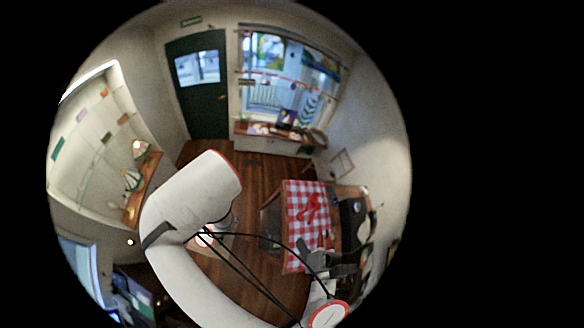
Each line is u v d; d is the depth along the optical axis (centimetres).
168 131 158.4
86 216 21.8
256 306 68.7
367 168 56.3
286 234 49.8
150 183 96.2
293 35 38.4
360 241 25.7
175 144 187.8
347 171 91.9
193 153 205.2
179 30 39.8
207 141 221.2
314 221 51.1
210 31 49.3
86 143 29.5
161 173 116.2
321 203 56.5
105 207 52.7
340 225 45.4
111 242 50.4
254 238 126.0
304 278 82.3
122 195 74.6
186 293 7.8
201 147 212.6
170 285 8.2
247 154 198.9
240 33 55.2
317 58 48.2
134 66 46.4
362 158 64.8
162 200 14.4
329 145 136.8
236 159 193.5
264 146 176.8
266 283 89.6
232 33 52.2
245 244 122.5
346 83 54.1
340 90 71.2
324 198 58.0
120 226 54.4
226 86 124.5
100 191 48.7
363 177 63.4
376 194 38.4
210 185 16.4
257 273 99.5
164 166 121.4
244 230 132.5
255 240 124.5
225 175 17.4
